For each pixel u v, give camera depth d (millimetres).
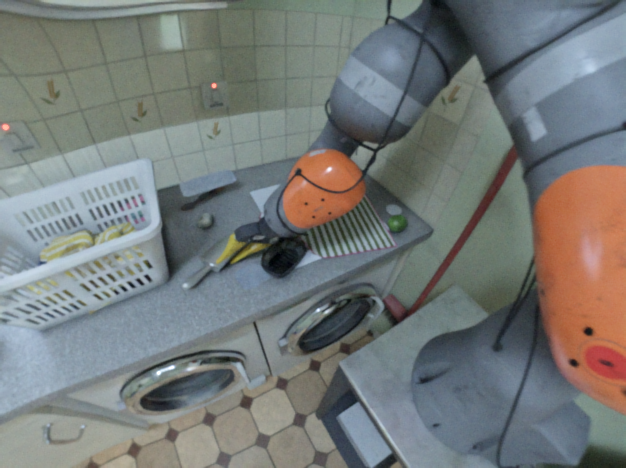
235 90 770
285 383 1192
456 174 672
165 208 769
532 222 207
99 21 457
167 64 615
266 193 869
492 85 222
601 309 126
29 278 314
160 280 547
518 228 558
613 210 128
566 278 154
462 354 344
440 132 673
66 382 366
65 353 404
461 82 566
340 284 783
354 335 1417
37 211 483
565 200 162
